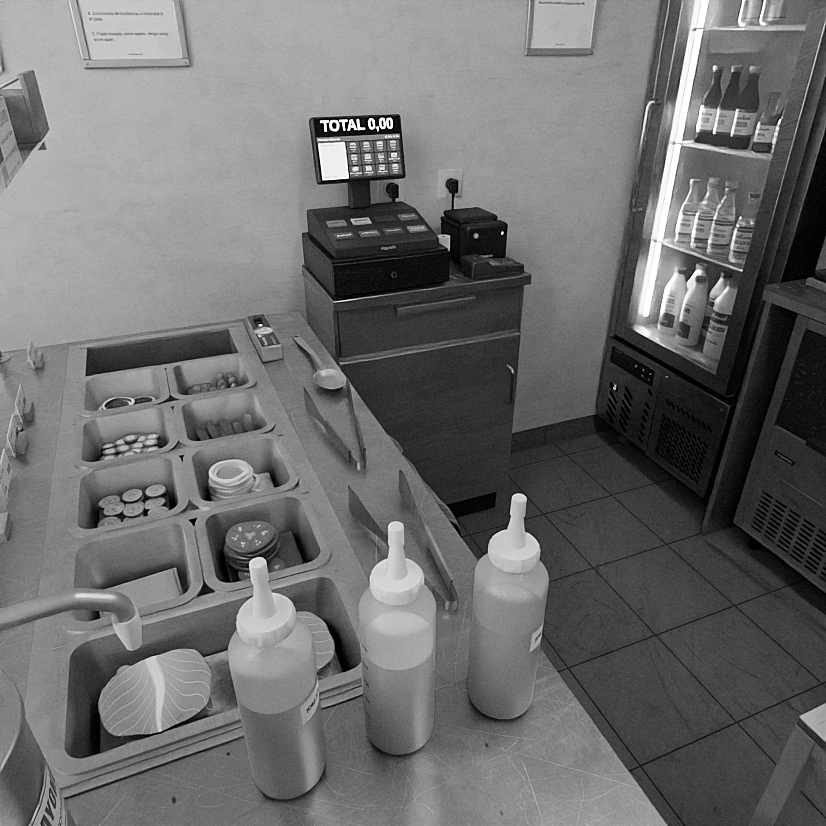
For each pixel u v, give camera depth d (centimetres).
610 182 228.0
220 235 186.3
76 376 130.7
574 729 63.8
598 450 272.4
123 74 160.0
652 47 210.3
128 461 103.1
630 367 248.7
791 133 170.3
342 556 84.8
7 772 40.4
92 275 178.4
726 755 155.8
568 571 210.0
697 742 158.7
